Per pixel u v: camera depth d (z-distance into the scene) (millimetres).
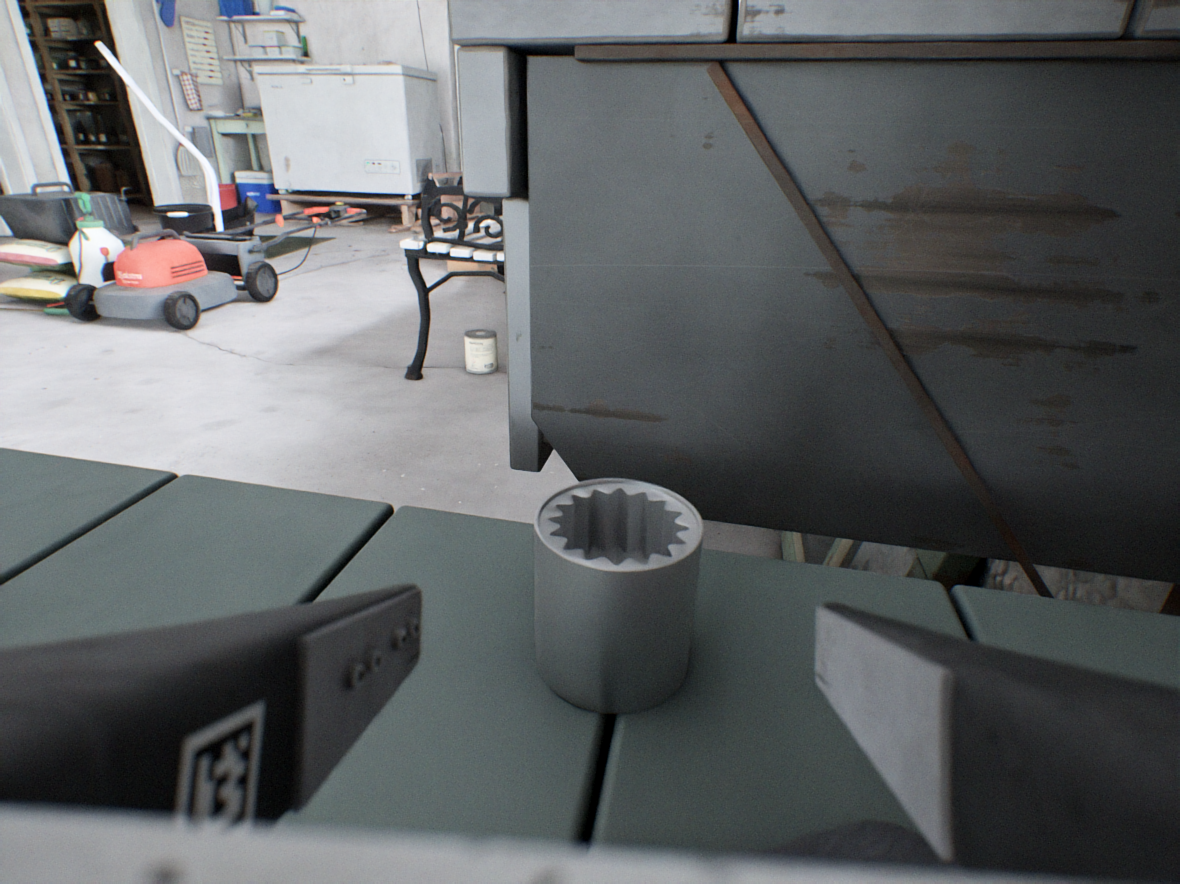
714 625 198
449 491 1332
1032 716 57
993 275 292
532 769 152
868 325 308
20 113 3967
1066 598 467
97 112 5728
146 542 232
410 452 1492
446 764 153
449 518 250
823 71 275
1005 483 329
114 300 2300
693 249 317
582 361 354
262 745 67
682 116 294
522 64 308
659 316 334
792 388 334
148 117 4905
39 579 212
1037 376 305
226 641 67
